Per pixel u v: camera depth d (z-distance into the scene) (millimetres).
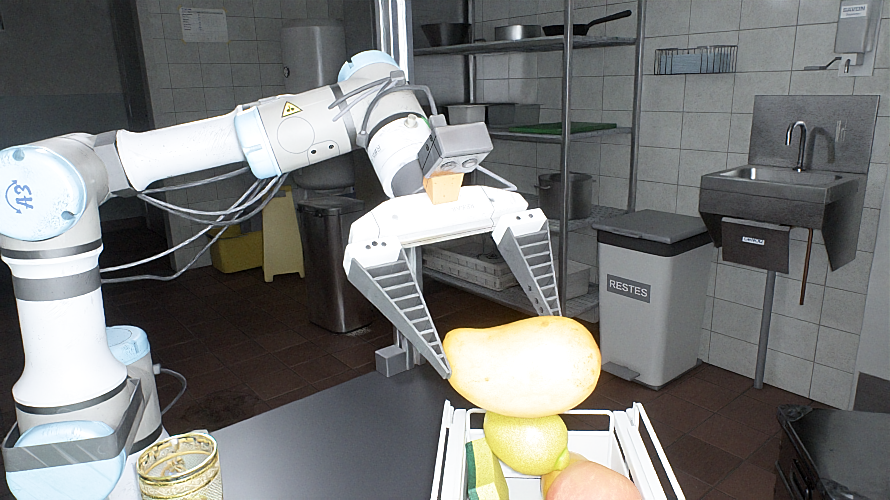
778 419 1608
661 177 2631
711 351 2602
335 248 2914
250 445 821
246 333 3085
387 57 565
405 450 800
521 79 3150
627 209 2797
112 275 4117
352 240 455
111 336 677
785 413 1588
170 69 3884
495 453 611
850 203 1969
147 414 681
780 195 1918
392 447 808
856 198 1998
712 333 2583
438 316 3236
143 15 3720
